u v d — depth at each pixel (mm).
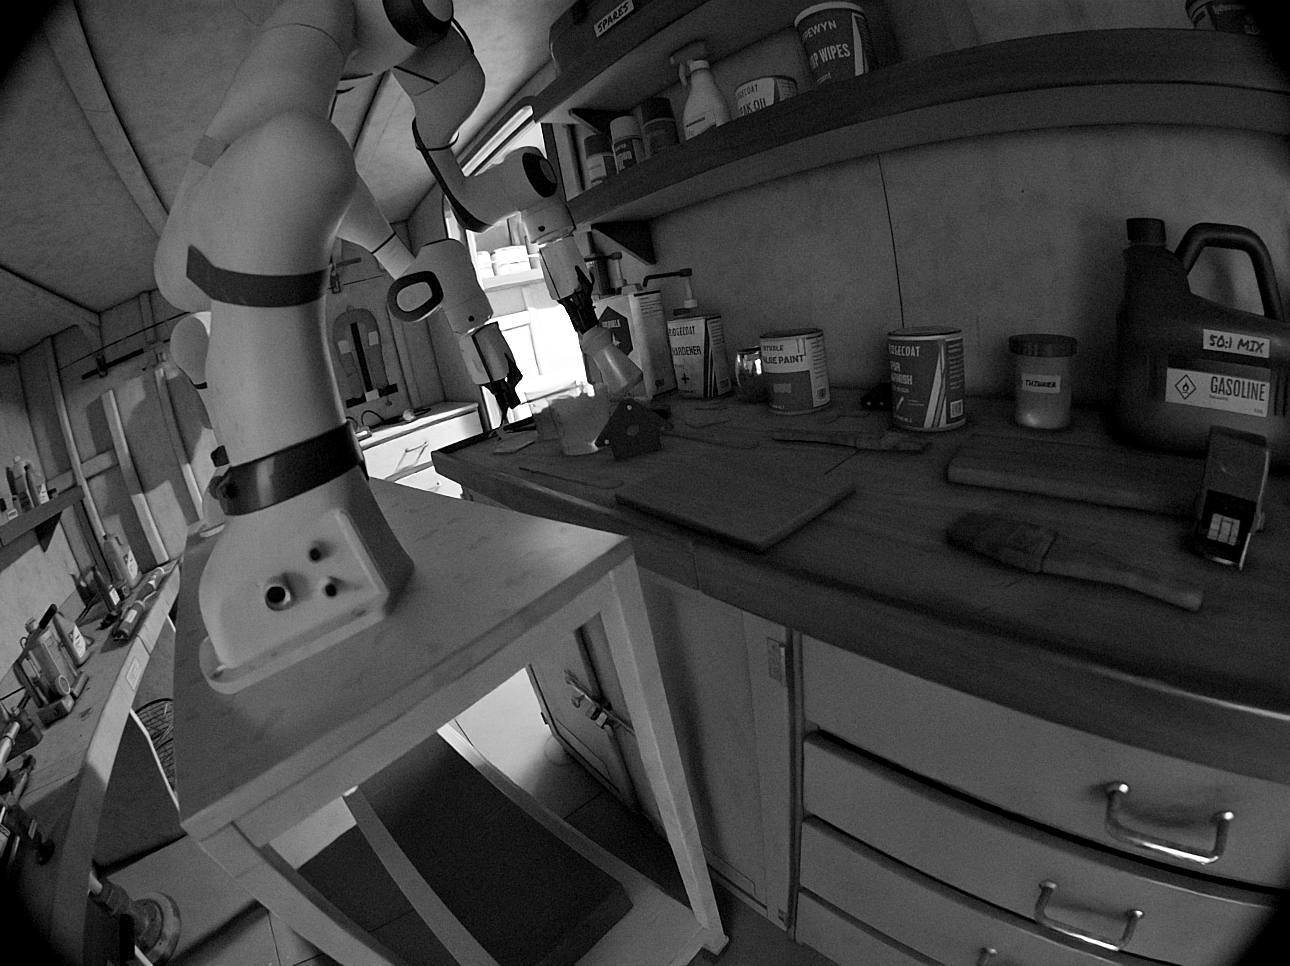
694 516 472
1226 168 261
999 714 277
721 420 824
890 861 423
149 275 1425
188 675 284
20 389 1112
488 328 916
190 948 561
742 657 498
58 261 795
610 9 723
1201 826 141
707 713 596
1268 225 238
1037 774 257
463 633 311
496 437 1073
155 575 1532
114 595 1344
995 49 335
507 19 875
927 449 543
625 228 1096
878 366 841
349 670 283
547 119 984
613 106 984
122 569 1513
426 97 519
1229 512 199
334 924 208
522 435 1034
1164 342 343
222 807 170
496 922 597
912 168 645
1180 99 228
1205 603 189
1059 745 240
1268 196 220
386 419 2591
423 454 2216
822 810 471
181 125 686
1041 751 252
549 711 1229
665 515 501
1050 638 229
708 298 1090
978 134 534
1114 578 242
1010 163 523
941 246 667
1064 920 238
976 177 574
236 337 273
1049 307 569
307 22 261
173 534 1856
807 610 336
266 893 178
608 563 389
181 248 253
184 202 243
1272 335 225
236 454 302
